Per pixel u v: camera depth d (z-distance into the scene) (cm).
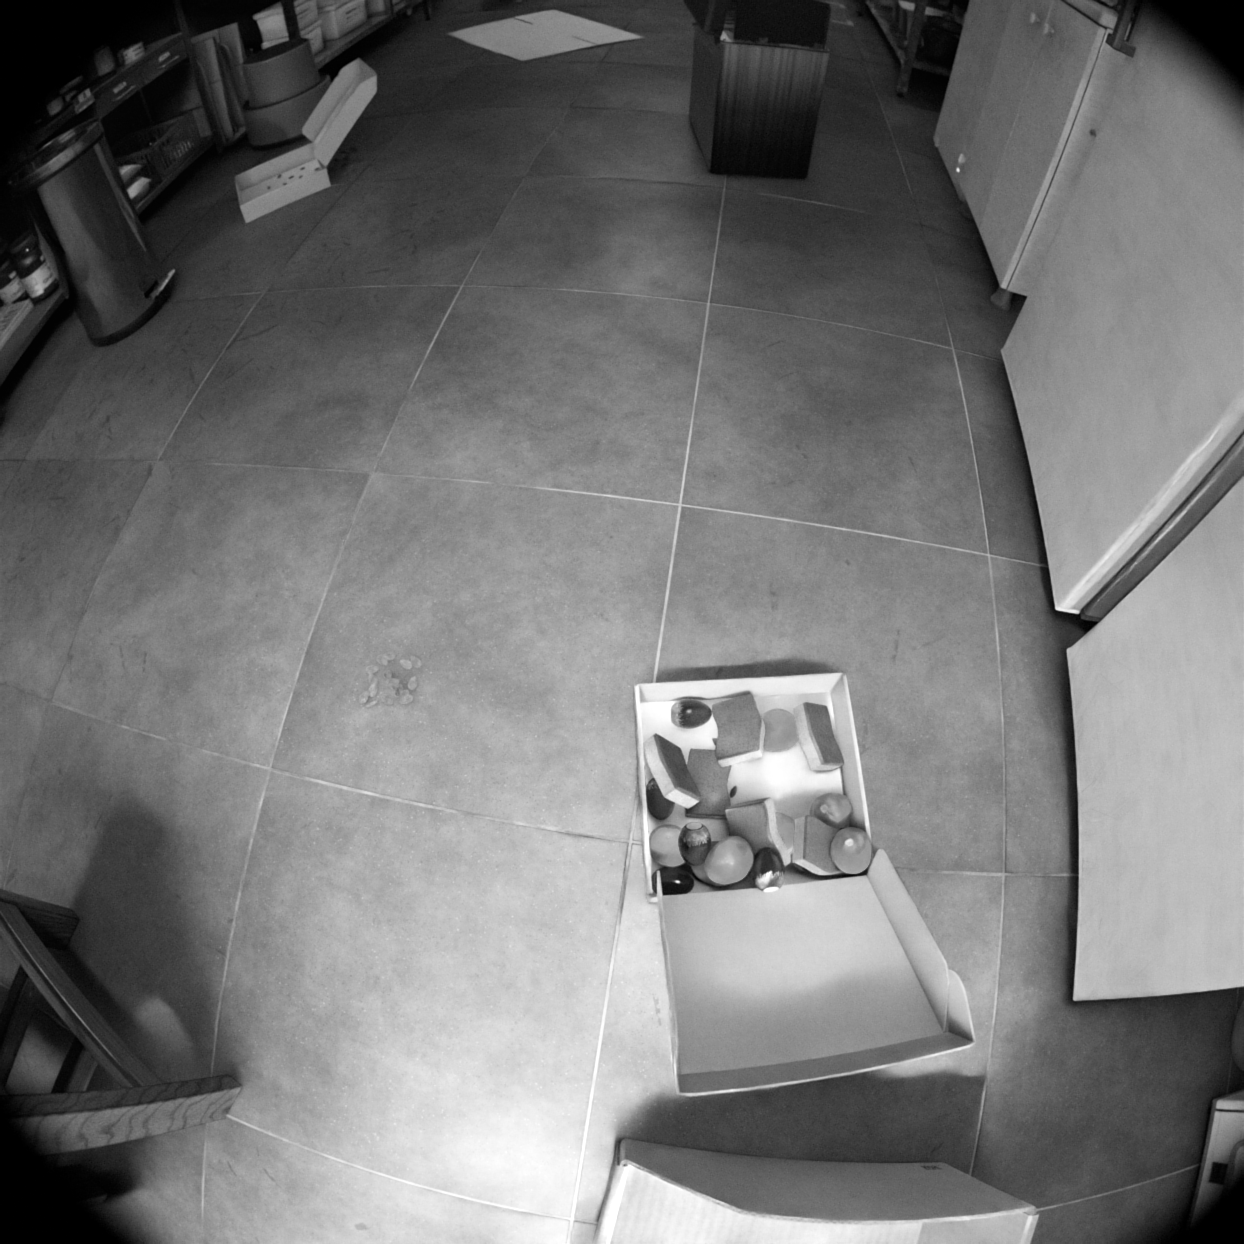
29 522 127.5
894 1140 82.4
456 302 155.6
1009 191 143.2
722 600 121.3
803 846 94.1
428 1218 75.2
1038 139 122.1
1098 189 94.0
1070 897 98.7
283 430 137.5
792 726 106.1
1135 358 89.4
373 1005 90.3
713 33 142.9
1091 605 113.3
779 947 81.8
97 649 113.6
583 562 123.9
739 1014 71.6
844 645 118.2
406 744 108.7
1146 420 87.3
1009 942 95.9
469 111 212.3
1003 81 136.0
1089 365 105.0
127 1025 83.1
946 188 194.9
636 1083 87.2
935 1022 66.9
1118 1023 88.1
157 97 185.1
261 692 111.4
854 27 296.1
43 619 116.0
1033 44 113.4
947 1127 82.8
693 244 167.8
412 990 91.8
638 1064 88.5
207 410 141.1
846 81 240.4
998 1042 88.6
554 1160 81.2
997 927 97.1
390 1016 89.8
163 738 106.8
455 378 143.7
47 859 94.1
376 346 148.8
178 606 118.3
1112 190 89.2
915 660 117.3
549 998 92.5
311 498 129.4
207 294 162.8
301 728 109.0
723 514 129.1
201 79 175.1
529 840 102.9
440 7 307.6
